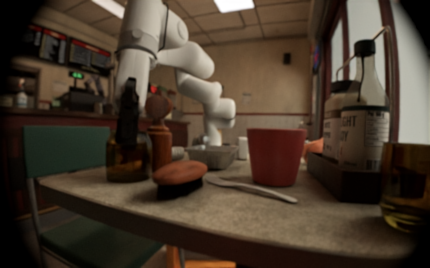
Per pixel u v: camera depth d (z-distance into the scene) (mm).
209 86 744
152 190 281
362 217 201
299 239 161
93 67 3871
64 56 3254
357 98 267
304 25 3642
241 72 4639
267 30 3964
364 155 262
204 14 3457
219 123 1027
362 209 224
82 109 1807
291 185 334
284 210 225
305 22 3529
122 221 210
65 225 613
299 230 177
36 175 552
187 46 560
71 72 1706
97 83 2616
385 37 837
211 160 436
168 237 190
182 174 245
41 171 569
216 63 4842
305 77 4169
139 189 282
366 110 260
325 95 2568
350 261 136
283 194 284
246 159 592
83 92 1896
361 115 264
